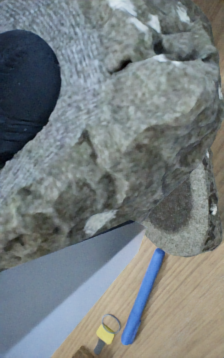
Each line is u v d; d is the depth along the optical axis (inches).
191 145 3.71
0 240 3.57
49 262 2.55
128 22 3.42
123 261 3.35
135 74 3.34
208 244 10.57
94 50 3.52
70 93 3.50
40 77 3.52
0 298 2.04
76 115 3.46
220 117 3.90
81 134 3.42
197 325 14.29
